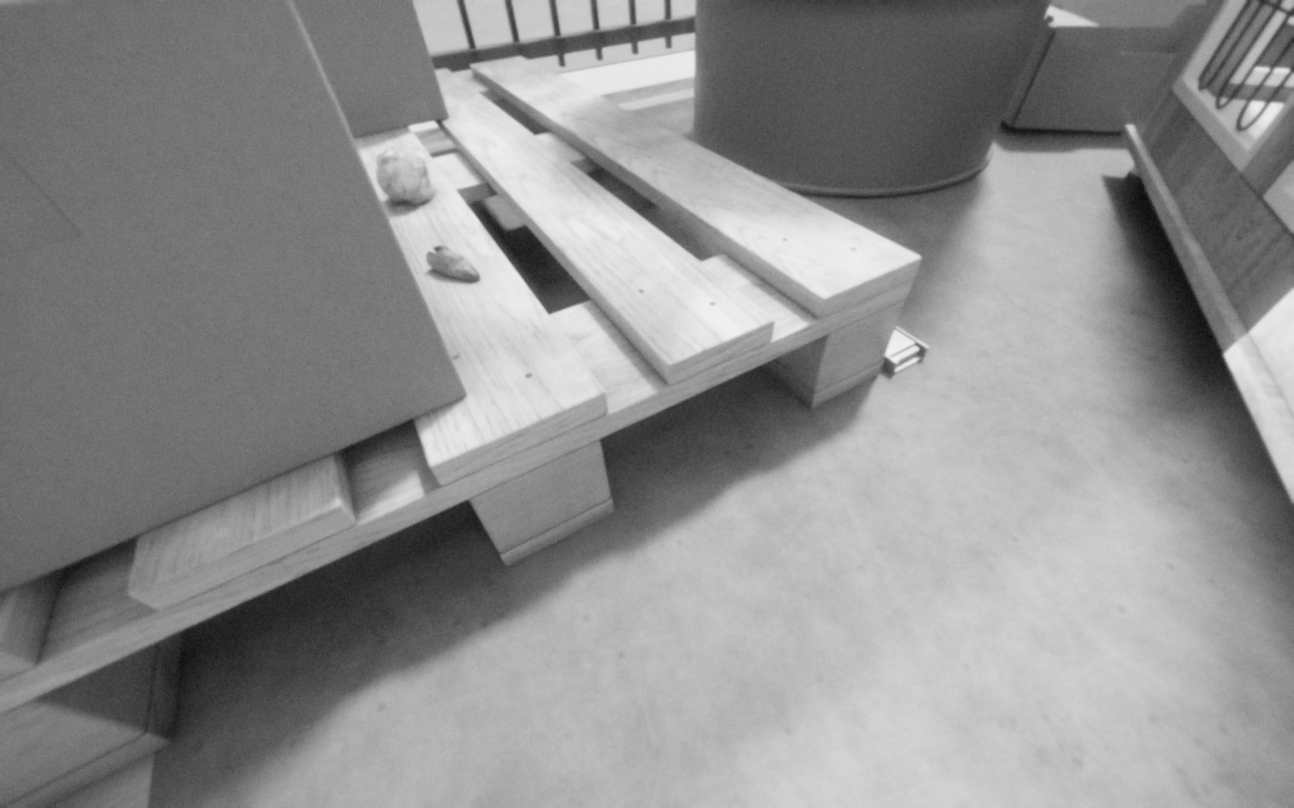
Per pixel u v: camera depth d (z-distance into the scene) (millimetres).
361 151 703
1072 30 918
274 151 209
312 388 275
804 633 358
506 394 338
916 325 605
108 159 184
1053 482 439
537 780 304
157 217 201
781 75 782
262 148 206
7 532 234
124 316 213
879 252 451
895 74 733
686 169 609
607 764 308
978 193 857
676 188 569
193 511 278
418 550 417
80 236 191
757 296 448
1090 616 358
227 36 183
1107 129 1016
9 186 175
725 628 362
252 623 379
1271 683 324
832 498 437
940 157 833
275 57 193
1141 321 593
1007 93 827
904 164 827
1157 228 748
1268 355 429
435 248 454
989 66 752
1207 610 358
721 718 323
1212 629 349
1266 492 424
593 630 365
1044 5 747
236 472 279
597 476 390
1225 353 462
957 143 827
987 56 738
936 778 297
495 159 659
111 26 167
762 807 290
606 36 1351
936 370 547
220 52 184
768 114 830
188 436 254
